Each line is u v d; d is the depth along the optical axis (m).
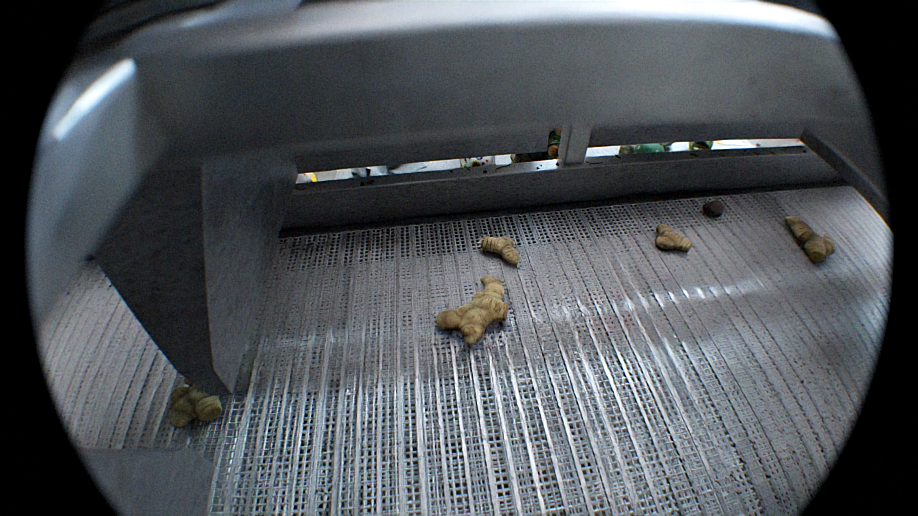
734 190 0.760
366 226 0.707
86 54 0.203
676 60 0.118
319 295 0.593
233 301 0.366
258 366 0.506
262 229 0.455
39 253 0.065
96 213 0.085
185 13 0.145
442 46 0.109
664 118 0.134
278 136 0.122
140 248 0.270
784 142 2.757
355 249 0.664
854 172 0.561
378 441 0.434
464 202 0.713
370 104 0.118
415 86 0.116
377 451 0.426
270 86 0.110
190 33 0.114
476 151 0.699
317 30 0.103
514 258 0.613
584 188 0.723
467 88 0.119
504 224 0.700
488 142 0.689
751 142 2.745
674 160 0.699
